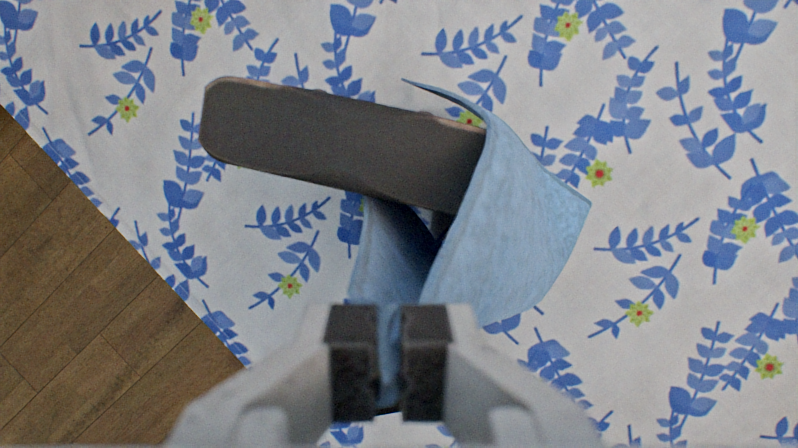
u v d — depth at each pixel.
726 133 0.402
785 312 0.419
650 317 0.433
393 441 0.482
